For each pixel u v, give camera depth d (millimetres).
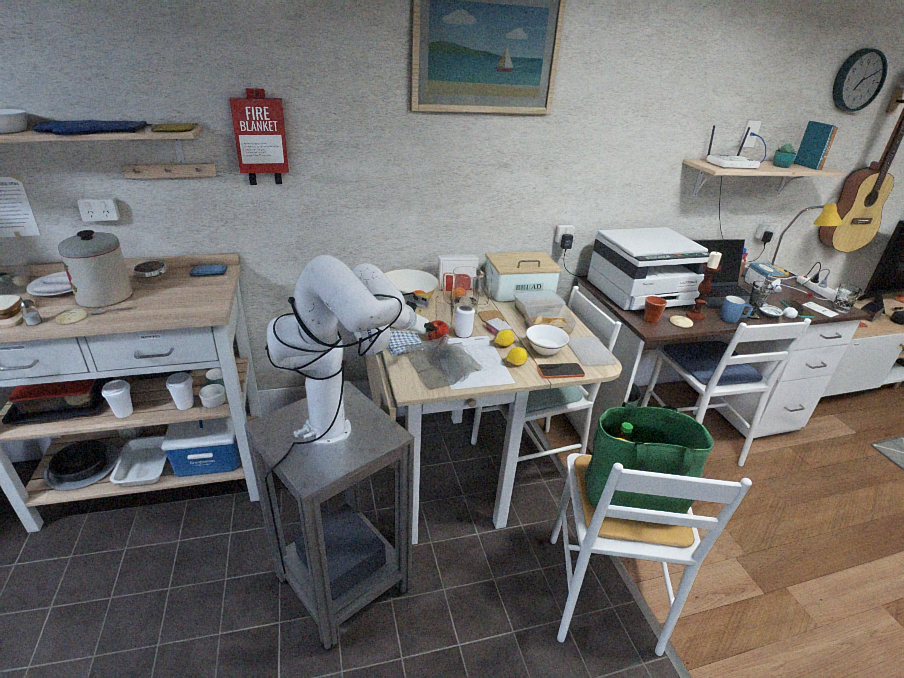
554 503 2161
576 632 1684
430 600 1758
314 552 1324
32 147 1617
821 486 2312
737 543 2021
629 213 2332
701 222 2462
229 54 1633
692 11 1932
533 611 1742
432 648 1616
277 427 1415
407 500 1537
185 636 1598
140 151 1708
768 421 2471
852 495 2270
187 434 1943
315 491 1229
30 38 1473
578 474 1677
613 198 2271
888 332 2628
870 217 2604
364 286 1018
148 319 1586
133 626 1612
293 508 2065
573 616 1733
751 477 2345
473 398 1644
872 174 2456
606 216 2310
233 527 1968
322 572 1392
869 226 2636
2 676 1447
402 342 1755
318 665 1551
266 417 1448
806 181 2497
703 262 2083
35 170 1653
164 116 1674
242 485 2153
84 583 1724
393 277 2116
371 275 1100
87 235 1568
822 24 2089
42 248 1780
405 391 1552
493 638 1654
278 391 2334
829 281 2916
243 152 1766
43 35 1478
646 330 1985
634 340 2023
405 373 1634
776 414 2459
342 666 1553
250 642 1597
